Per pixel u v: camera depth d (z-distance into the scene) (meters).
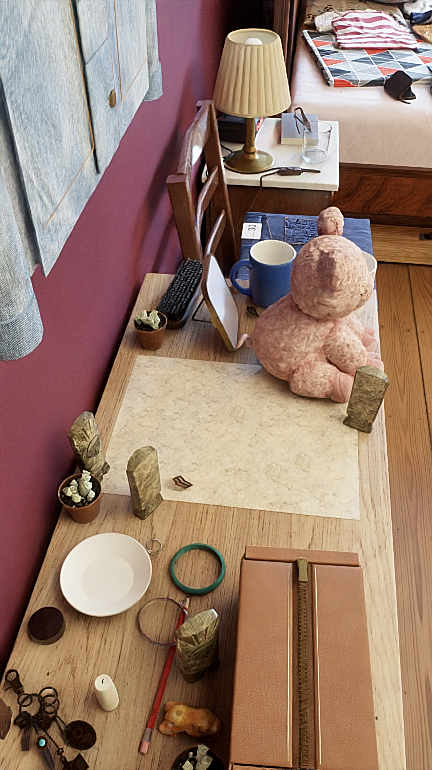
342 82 2.236
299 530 0.828
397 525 1.711
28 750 0.647
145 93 0.859
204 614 0.636
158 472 0.819
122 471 0.896
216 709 0.675
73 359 0.902
